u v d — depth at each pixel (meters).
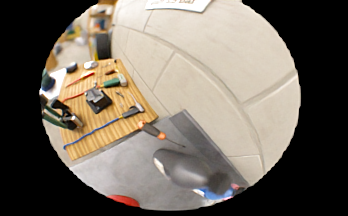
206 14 0.063
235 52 0.078
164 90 0.253
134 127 0.276
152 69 0.253
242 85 0.093
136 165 0.124
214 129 0.170
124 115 0.267
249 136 0.098
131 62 0.364
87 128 0.164
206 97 0.158
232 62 0.090
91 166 0.058
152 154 0.166
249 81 0.081
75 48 0.909
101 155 0.097
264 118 0.070
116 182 0.060
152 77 0.273
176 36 0.134
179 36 0.130
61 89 0.137
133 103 0.344
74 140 0.101
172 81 0.211
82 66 0.274
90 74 0.277
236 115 0.118
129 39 0.290
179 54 0.158
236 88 0.103
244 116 0.105
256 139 0.084
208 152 0.192
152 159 0.155
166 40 0.157
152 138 0.201
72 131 0.114
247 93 0.090
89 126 0.174
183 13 0.085
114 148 0.130
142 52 0.254
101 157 0.093
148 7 0.109
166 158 0.108
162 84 0.248
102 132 0.193
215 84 0.133
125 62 0.441
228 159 0.148
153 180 0.104
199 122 0.201
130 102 0.339
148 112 0.353
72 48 0.823
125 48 0.370
